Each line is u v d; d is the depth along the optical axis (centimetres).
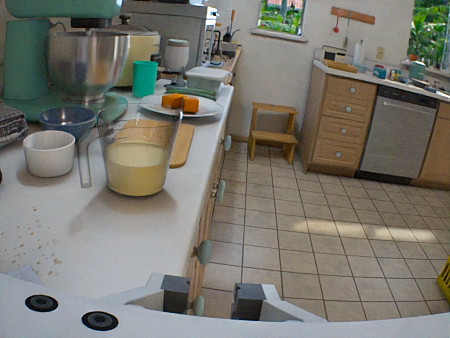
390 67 322.1
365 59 323.4
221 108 91.9
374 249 205.3
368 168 295.8
